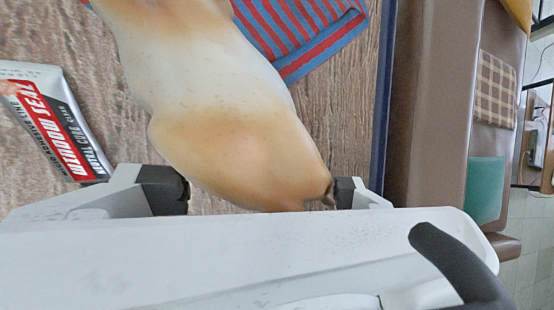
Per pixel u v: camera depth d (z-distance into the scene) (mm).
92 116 203
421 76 440
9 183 181
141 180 86
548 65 2139
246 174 100
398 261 107
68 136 187
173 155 88
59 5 187
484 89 964
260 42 266
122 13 81
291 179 111
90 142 196
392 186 467
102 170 200
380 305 85
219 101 92
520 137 1937
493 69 989
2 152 178
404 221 126
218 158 93
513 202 1983
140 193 86
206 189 99
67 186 198
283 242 86
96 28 199
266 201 108
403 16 442
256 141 98
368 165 385
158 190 89
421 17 429
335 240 97
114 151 212
